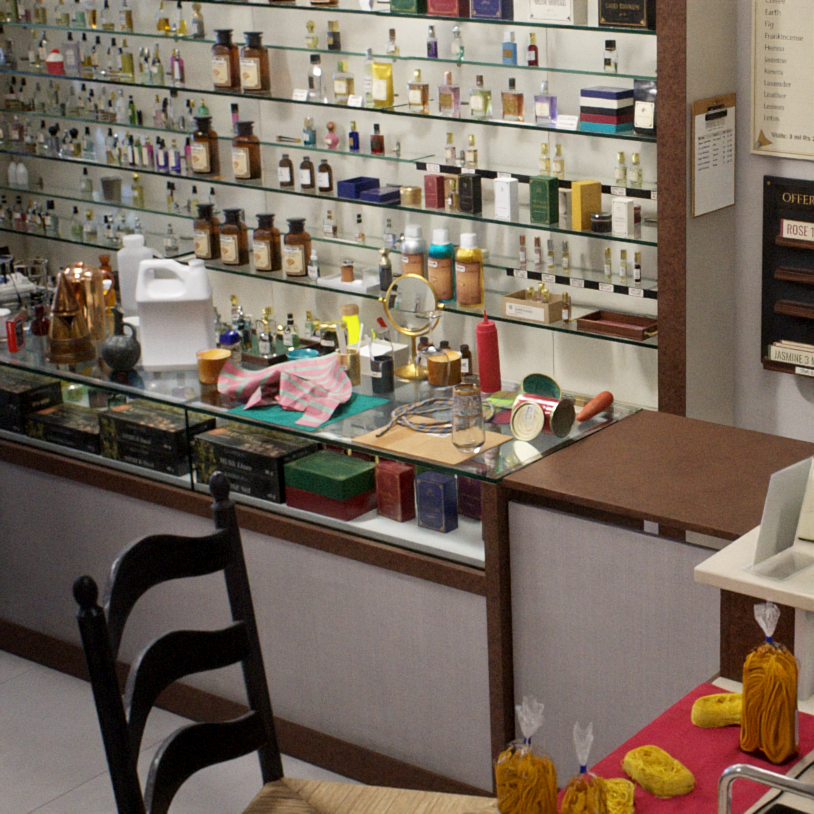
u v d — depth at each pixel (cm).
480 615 369.2
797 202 471.9
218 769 407.5
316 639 399.1
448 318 551.2
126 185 617.3
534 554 360.1
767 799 227.0
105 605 268.3
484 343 409.9
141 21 593.0
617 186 488.6
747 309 490.9
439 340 555.5
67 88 621.6
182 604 422.1
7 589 460.0
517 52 511.4
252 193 584.5
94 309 452.7
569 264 520.2
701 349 480.3
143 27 593.2
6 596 461.0
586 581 354.3
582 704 363.2
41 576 450.4
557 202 493.1
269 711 311.9
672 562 341.2
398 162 546.5
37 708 435.8
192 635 295.6
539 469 362.8
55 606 450.3
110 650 260.6
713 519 336.1
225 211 562.8
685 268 466.0
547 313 497.7
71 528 438.5
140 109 603.9
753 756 237.6
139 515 422.7
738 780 231.5
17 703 438.3
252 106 574.6
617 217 479.2
